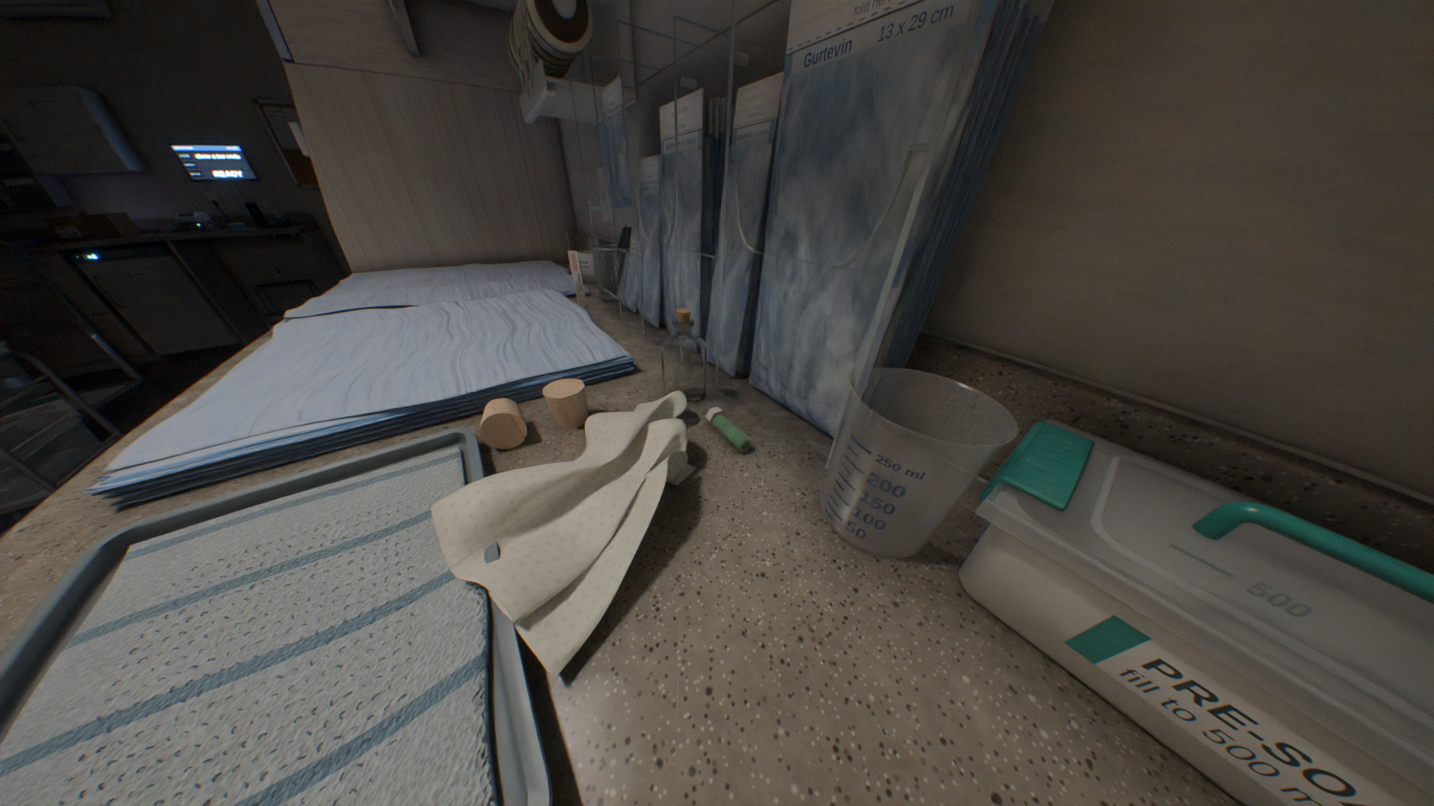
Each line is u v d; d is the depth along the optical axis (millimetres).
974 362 225
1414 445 112
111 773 93
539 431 277
